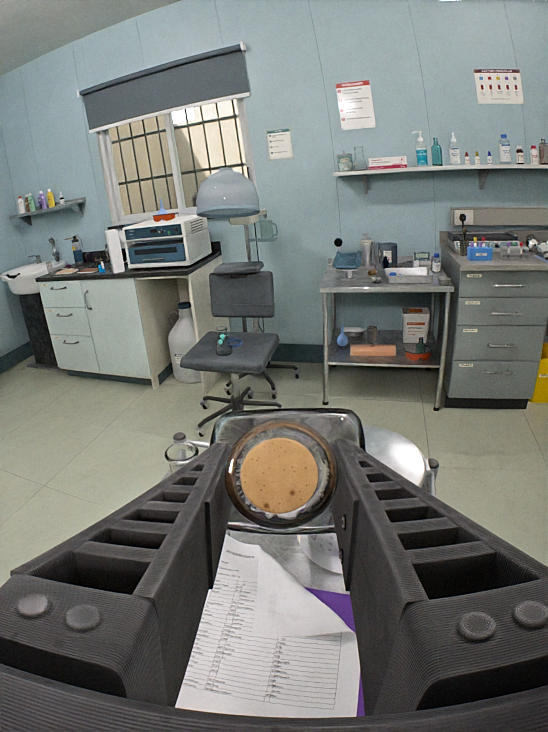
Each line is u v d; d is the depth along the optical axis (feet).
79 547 0.188
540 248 4.966
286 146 7.992
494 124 5.836
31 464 7.105
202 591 0.228
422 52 6.040
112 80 9.055
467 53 5.612
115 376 10.026
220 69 7.961
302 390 8.173
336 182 7.773
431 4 5.575
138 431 7.757
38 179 11.347
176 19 8.026
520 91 5.339
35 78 10.261
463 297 5.625
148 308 9.037
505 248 5.206
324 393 7.414
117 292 8.822
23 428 8.415
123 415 8.429
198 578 0.218
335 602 1.302
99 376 10.292
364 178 7.018
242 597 1.429
